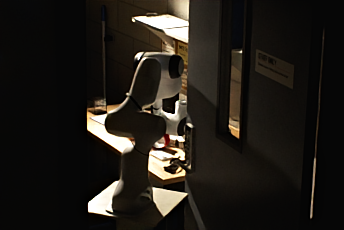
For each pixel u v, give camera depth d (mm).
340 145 2950
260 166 3334
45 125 2361
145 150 3538
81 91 2375
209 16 3578
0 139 2305
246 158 3428
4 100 2281
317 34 2932
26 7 2243
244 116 3404
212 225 3773
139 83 3573
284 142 3155
